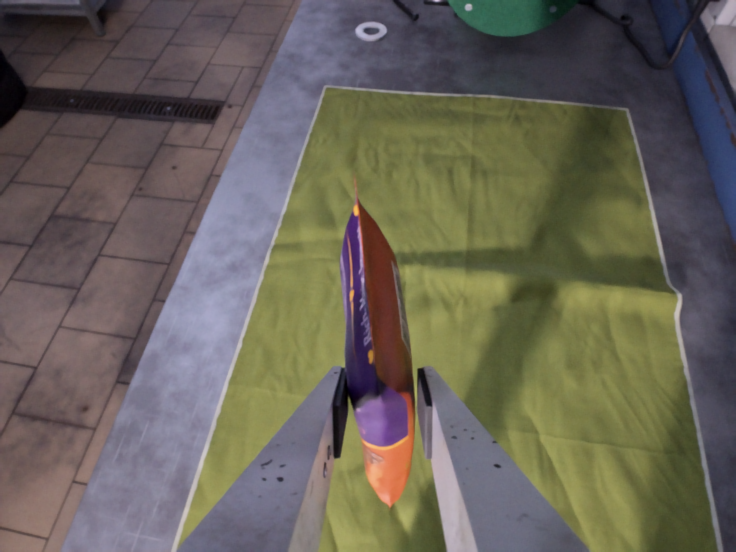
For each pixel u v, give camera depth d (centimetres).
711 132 62.2
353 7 85.4
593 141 65.3
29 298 153.6
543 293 51.3
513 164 62.7
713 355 47.9
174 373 47.6
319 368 47.6
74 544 39.2
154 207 174.4
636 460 42.2
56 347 143.9
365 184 61.0
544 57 76.4
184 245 164.7
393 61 76.0
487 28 73.2
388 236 56.4
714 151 61.1
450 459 9.4
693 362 47.5
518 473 8.8
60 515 118.1
